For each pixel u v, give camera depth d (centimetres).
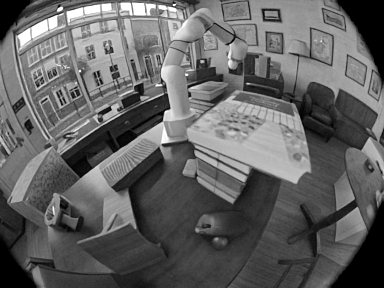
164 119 48.3
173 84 39.3
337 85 79.8
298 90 163.9
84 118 151.8
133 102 153.3
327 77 93.1
